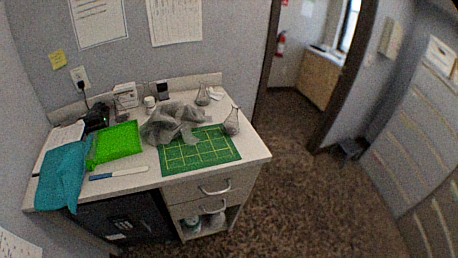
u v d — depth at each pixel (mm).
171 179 473
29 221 422
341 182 1464
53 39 417
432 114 520
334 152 1735
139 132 583
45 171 480
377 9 441
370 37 643
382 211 1183
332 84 1787
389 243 945
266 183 1500
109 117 671
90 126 570
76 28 430
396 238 948
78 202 441
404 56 765
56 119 664
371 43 695
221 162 504
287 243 1147
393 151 1092
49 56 459
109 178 475
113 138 558
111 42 534
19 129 438
